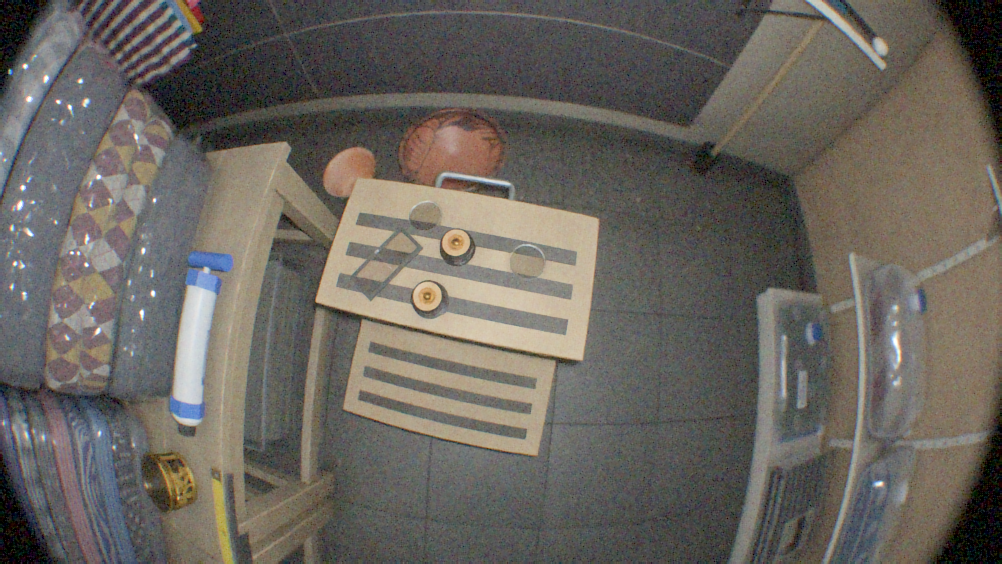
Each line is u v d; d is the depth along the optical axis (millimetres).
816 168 783
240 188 427
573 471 743
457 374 619
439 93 897
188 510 279
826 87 494
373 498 714
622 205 943
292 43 656
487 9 603
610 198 948
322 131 1019
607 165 981
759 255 910
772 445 647
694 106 782
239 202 420
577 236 481
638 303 863
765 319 810
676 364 817
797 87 556
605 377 810
